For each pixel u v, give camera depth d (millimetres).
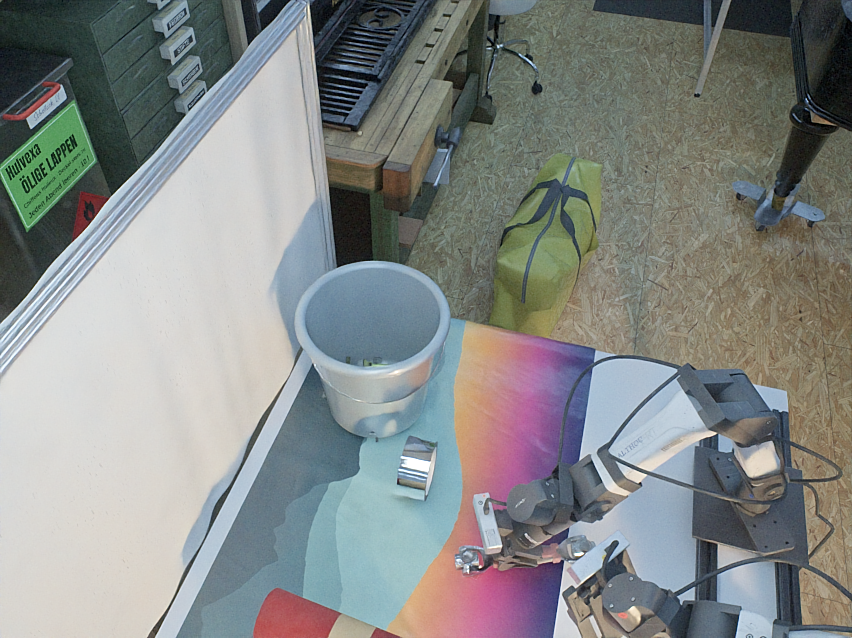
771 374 2700
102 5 1208
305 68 1324
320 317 1447
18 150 1081
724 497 1035
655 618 909
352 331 1547
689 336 2822
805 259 3119
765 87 4052
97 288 891
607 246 3166
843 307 2931
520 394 1571
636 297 2960
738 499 1034
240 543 1341
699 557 1303
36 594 894
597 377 1606
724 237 3210
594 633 1067
